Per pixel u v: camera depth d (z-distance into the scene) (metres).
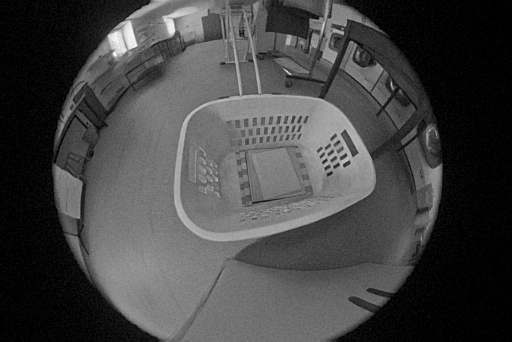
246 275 0.250
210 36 3.132
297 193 0.439
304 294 0.152
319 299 0.115
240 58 1.208
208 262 0.352
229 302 0.117
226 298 0.128
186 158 0.262
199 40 3.426
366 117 0.747
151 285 0.246
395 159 0.550
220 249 0.378
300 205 0.333
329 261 0.331
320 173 0.497
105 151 0.595
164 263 0.327
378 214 0.385
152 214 0.419
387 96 0.533
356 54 0.587
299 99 0.341
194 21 2.053
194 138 0.321
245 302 0.125
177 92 0.822
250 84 0.812
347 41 0.180
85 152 0.544
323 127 0.426
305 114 0.402
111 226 0.347
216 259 0.360
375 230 0.348
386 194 0.428
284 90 0.783
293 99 0.340
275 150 0.508
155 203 0.442
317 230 0.399
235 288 0.172
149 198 0.449
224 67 1.028
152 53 1.635
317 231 0.397
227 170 0.505
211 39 3.331
